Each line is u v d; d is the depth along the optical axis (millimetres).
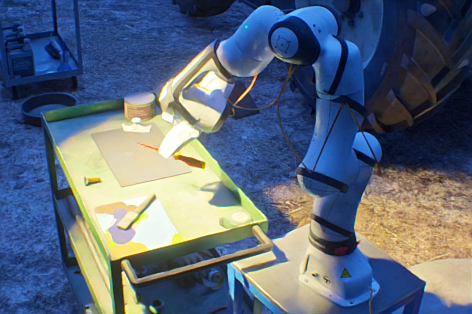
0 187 3479
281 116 4342
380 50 3333
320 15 1424
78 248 2284
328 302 1599
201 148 2160
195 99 1665
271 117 4324
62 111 2379
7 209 3300
